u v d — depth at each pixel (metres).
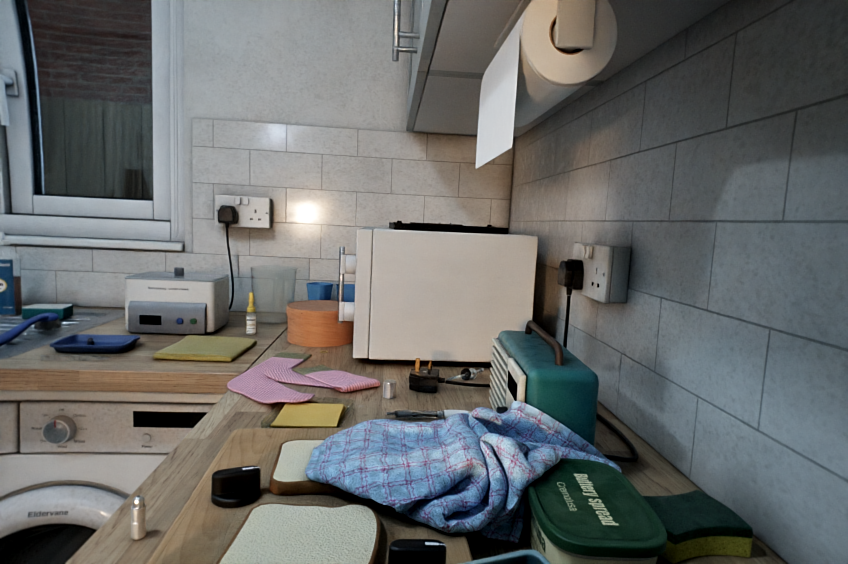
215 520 0.460
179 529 0.444
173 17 1.409
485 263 1.029
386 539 0.444
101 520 0.990
